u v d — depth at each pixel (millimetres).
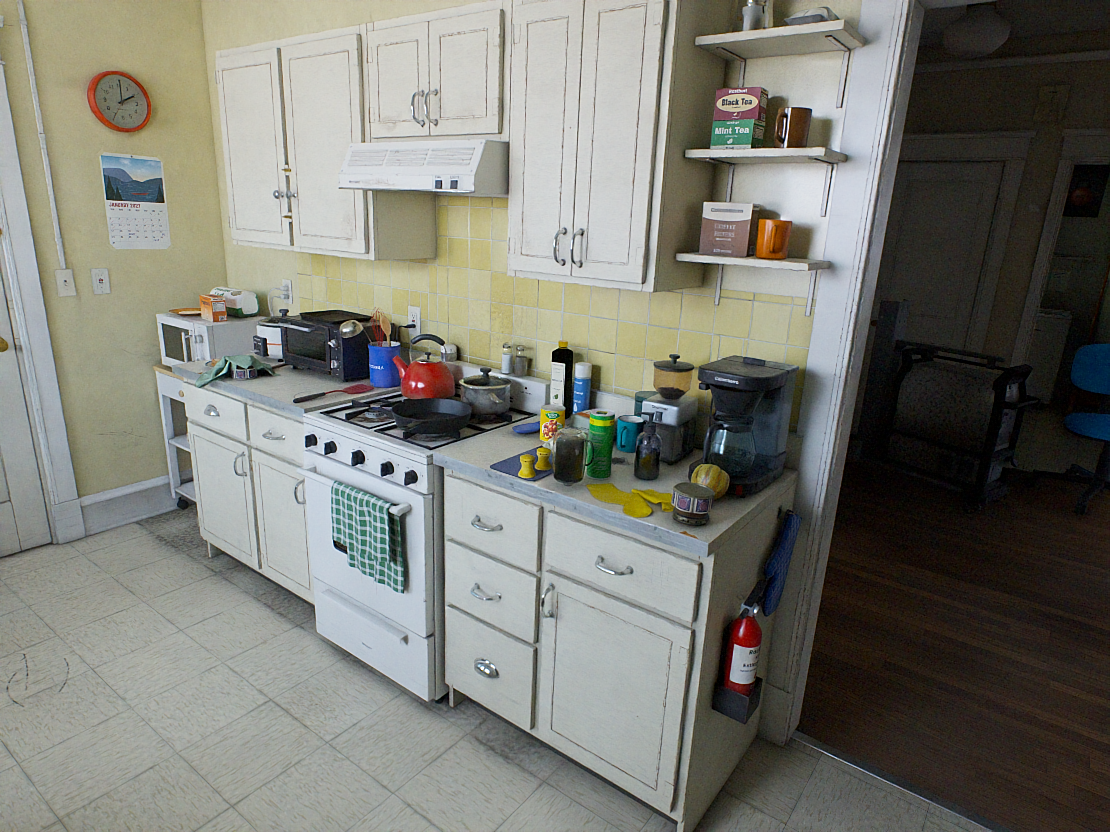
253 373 2690
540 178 1917
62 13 2842
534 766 2061
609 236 1824
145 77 3130
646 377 2215
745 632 1668
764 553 1861
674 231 1828
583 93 1781
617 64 1708
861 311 1794
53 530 3214
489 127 1986
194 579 2985
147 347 3378
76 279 3078
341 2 2689
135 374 3359
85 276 3104
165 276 3376
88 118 2989
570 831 1850
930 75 4620
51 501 3168
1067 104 4231
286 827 1825
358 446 2172
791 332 1906
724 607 1680
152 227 3282
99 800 1881
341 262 3022
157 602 2805
